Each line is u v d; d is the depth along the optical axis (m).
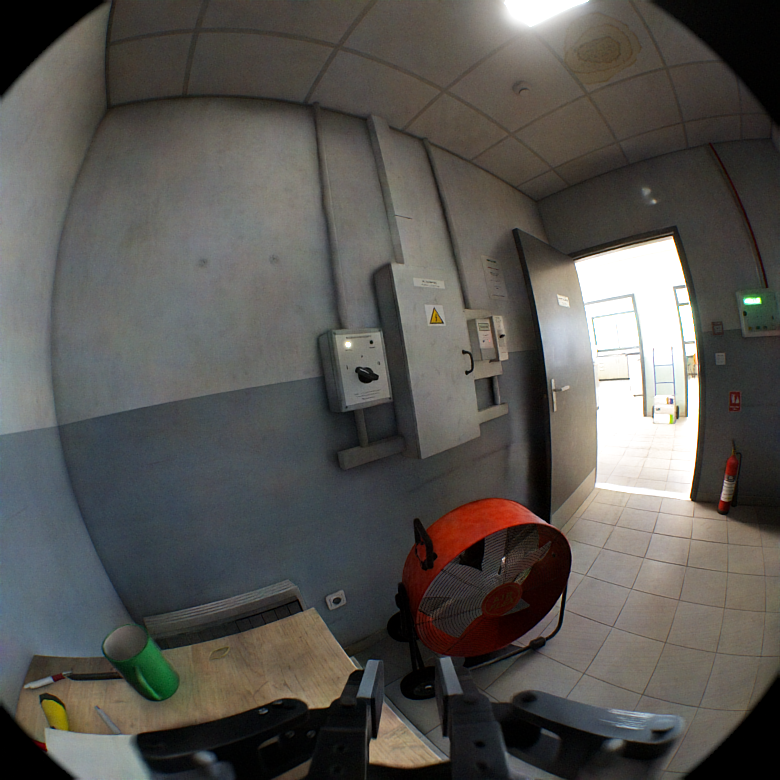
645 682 0.405
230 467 0.835
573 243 1.882
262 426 0.894
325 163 0.948
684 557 0.894
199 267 0.771
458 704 0.056
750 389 0.848
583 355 1.875
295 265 0.947
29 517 0.292
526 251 1.454
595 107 0.756
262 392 0.895
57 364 0.522
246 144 0.804
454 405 1.162
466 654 0.839
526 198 1.937
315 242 0.985
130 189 0.593
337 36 0.513
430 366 1.095
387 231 1.158
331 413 1.022
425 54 0.642
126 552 0.622
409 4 0.347
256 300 0.880
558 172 1.532
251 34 0.398
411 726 0.616
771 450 0.671
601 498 1.903
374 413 1.116
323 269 1.005
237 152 0.791
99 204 0.535
